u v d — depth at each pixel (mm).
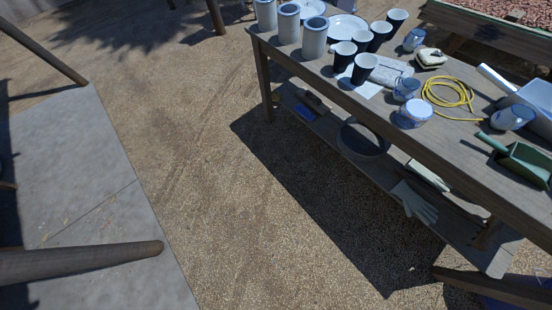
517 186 449
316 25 691
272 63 1915
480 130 527
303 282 1021
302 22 859
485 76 560
